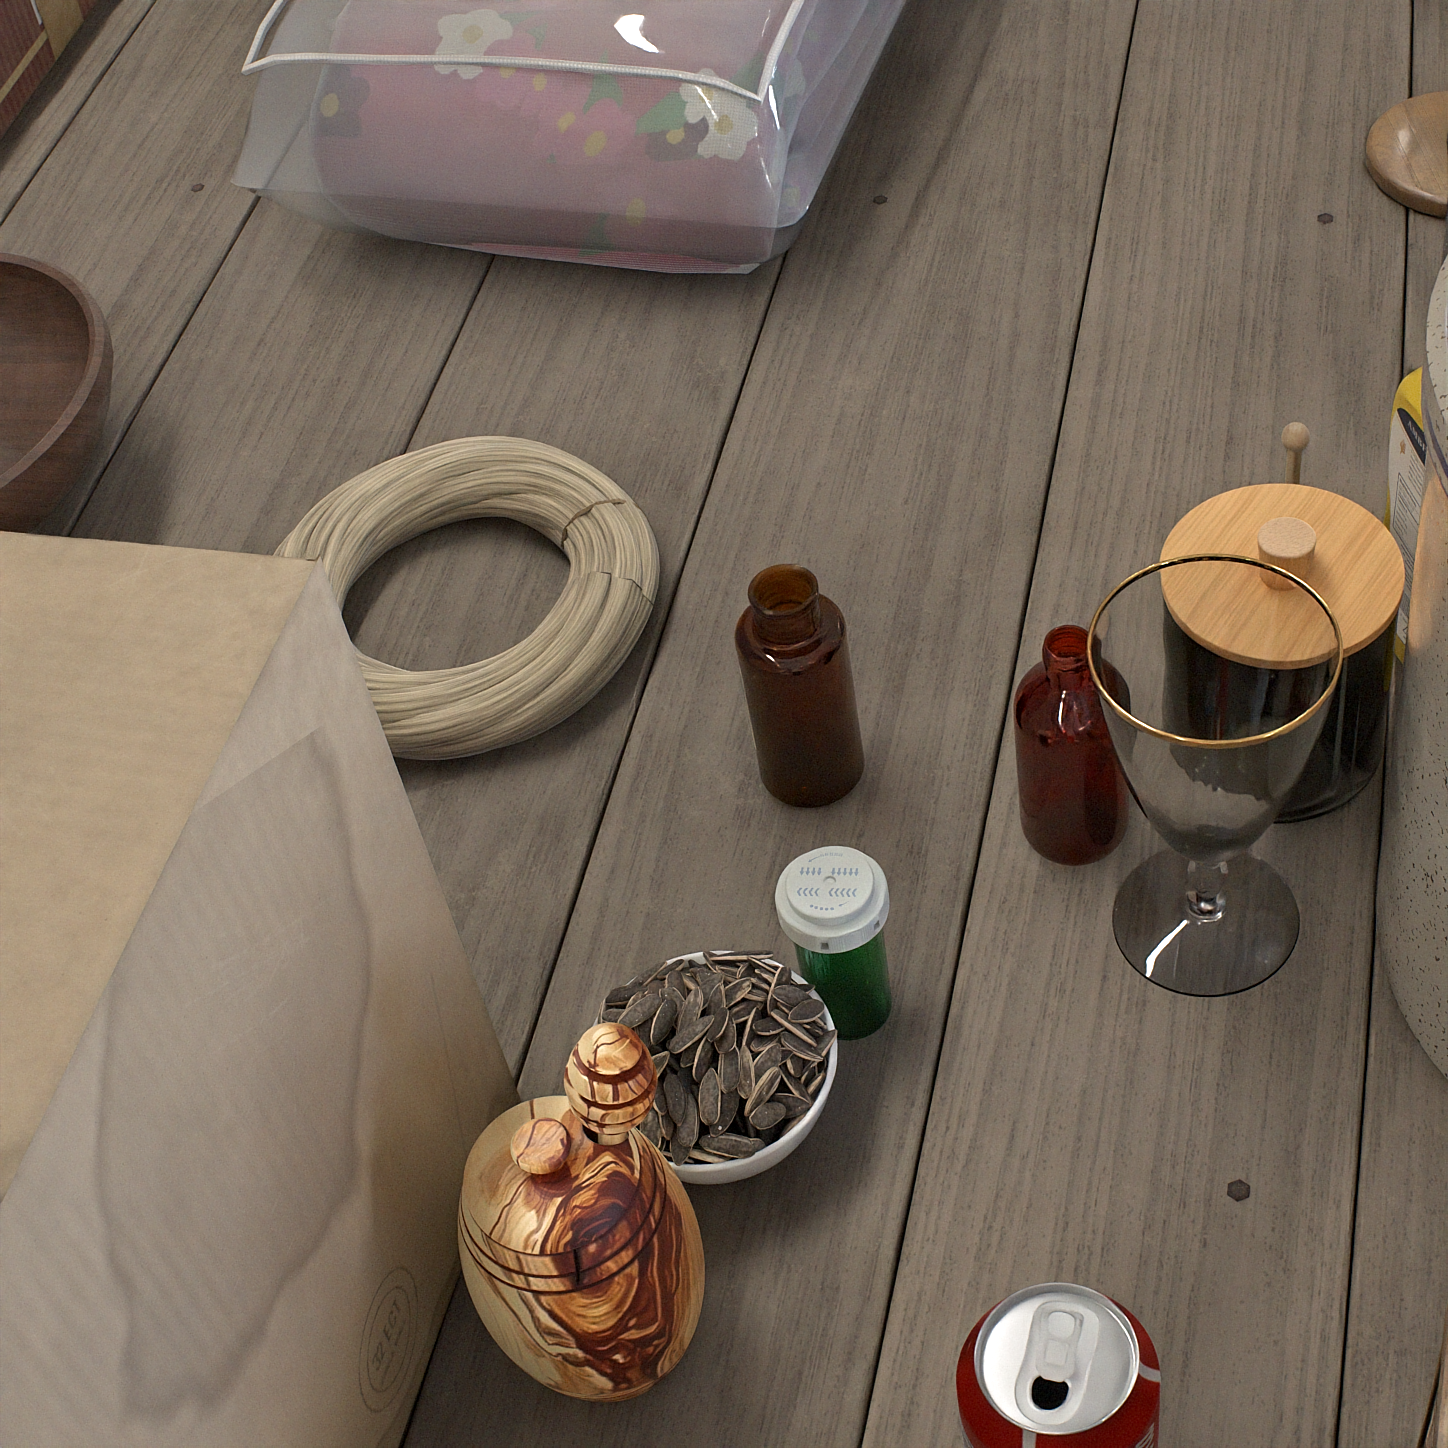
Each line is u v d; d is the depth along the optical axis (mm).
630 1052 745
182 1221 666
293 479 1216
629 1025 884
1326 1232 861
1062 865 989
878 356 1220
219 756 663
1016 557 1111
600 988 977
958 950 970
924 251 1273
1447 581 746
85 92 1503
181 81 1495
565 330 1267
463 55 1192
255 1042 703
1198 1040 924
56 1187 597
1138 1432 719
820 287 1264
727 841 1020
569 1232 758
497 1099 915
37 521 1152
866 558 1123
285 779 705
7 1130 586
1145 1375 725
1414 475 963
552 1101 790
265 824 695
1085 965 954
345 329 1295
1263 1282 851
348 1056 771
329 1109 759
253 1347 720
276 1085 719
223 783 667
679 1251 793
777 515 1150
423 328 1286
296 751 711
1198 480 1130
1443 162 1247
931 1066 932
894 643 1084
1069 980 950
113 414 1273
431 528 1166
